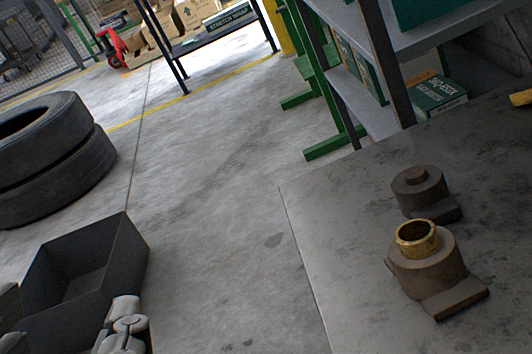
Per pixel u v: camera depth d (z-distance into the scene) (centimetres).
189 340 229.1
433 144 99.8
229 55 553.5
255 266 251.5
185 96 502.7
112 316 26.3
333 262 84.3
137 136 465.8
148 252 299.0
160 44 484.4
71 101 410.9
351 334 71.6
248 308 230.1
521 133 92.1
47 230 379.9
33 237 379.5
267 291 233.9
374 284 77.1
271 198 294.8
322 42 362.8
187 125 439.2
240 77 483.4
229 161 353.6
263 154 342.0
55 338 248.2
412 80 189.2
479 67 195.5
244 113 410.9
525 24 164.9
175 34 659.4
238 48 560.7
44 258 295.4
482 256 73.7
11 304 27.5
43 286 285.3
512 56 181.4
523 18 164.5
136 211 348.7
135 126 489.8
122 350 23.2
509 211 78.5
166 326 242.7
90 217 369.3
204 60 576.2
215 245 279.4
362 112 203.9
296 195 104.3
